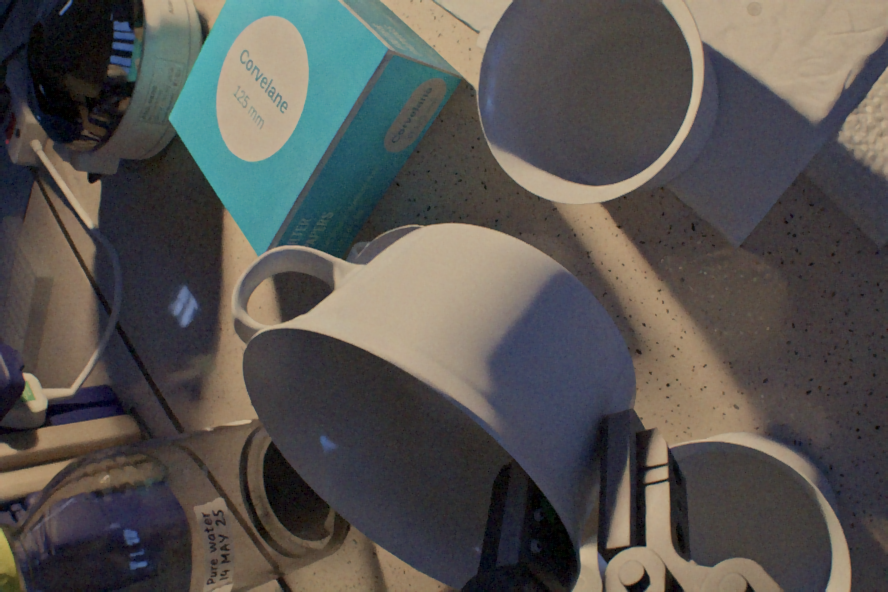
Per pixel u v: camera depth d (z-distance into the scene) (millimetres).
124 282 585
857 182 250
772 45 266
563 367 148
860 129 248
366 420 212
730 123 279
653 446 142
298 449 200
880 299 247
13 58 745
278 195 356
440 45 370
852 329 254
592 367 154
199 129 399
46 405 519
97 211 614
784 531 267
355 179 367
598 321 160
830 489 250
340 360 203
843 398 257
